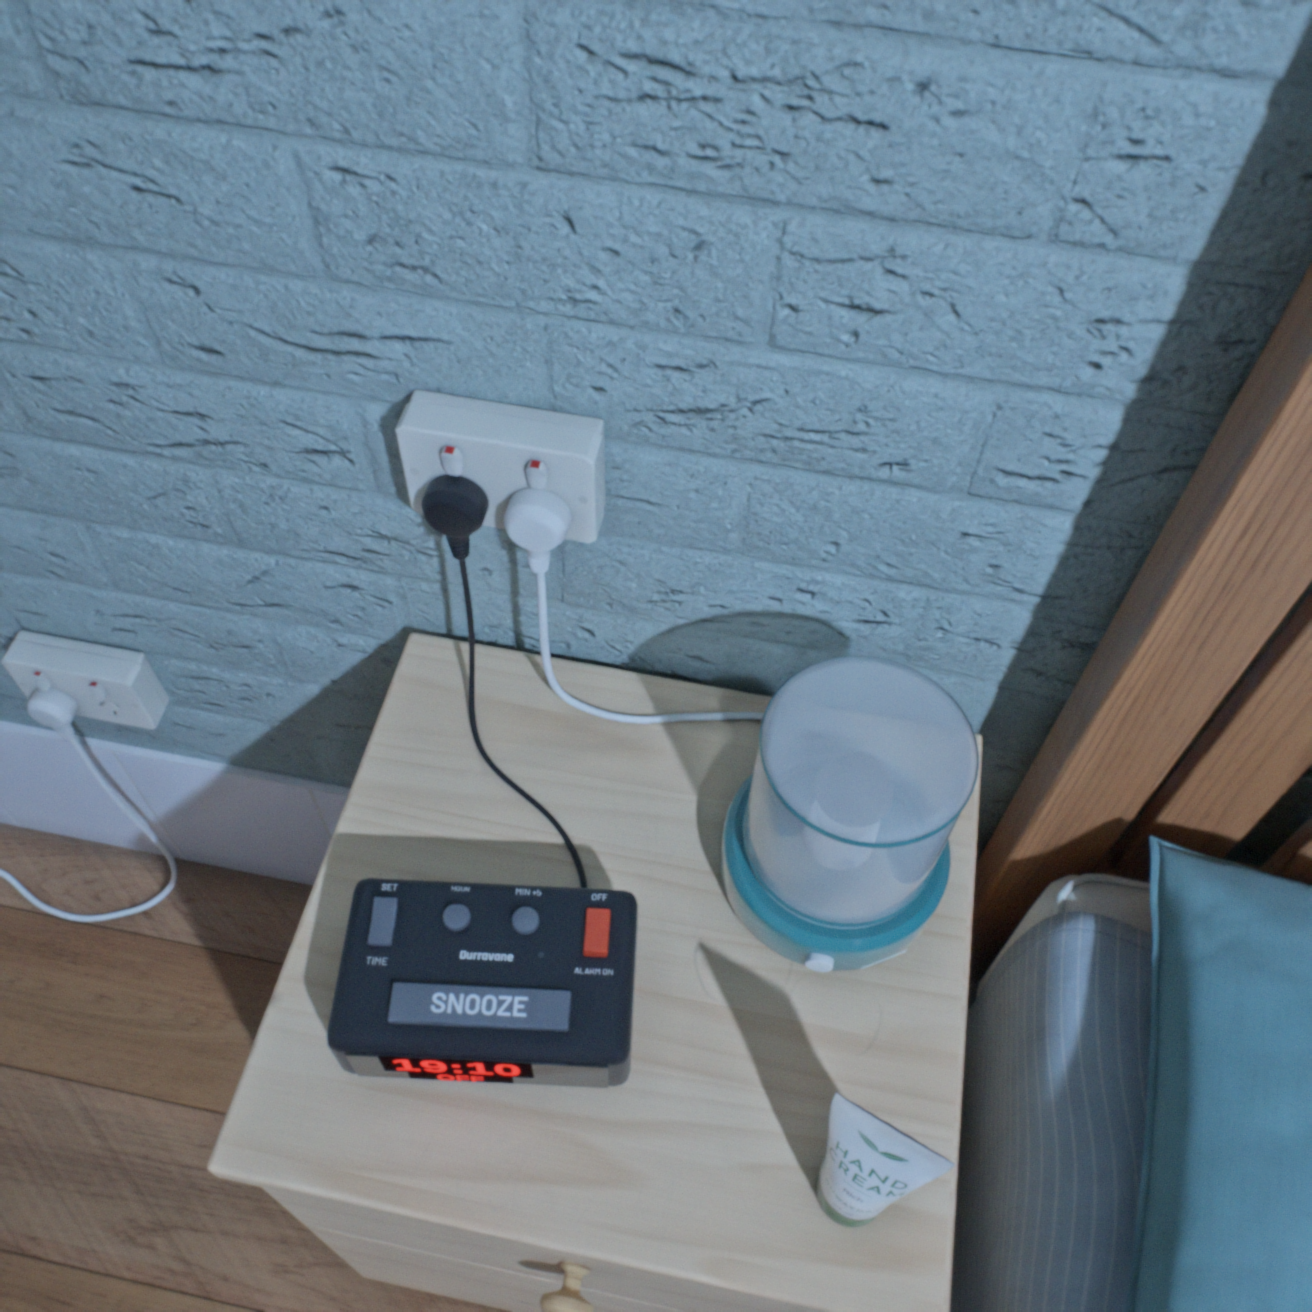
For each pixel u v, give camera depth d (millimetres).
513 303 657
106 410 798
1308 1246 596
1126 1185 702
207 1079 1278
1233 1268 599
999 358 623
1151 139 516
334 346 710
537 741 864
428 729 868
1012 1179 757
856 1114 602
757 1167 710
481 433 701
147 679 1058
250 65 573
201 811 1285
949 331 616
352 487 812
